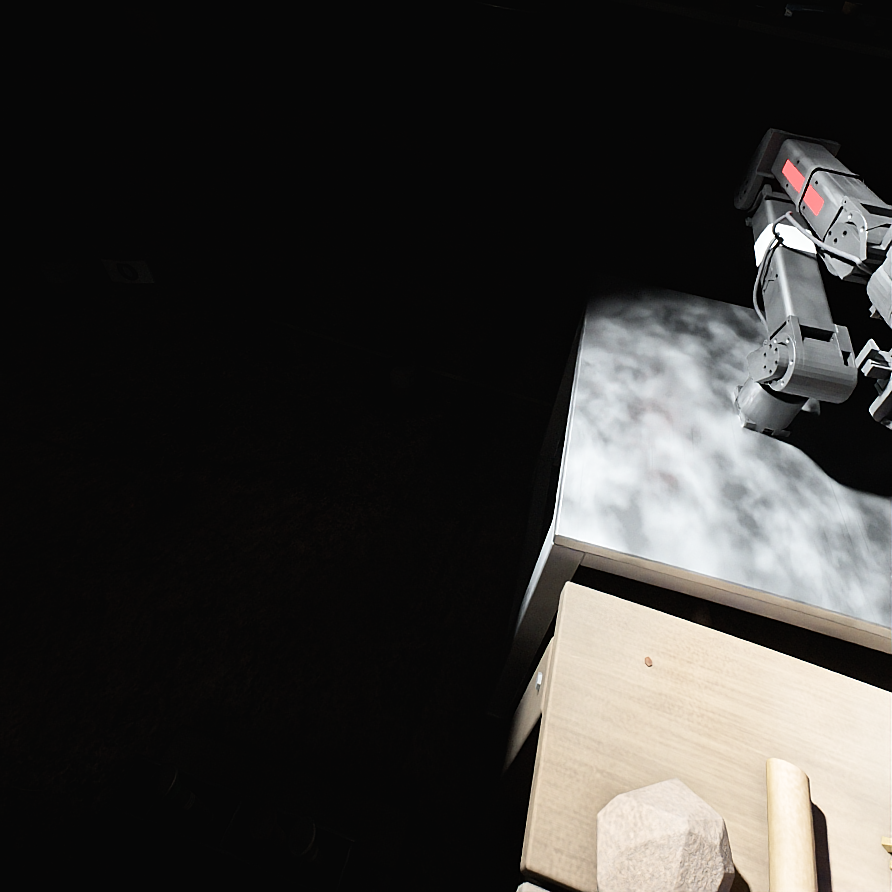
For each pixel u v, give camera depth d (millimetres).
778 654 433
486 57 1984
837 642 1009
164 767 455
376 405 1276
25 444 1075
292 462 1127
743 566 452
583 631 423
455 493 1129
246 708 805
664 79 3103
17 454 1057
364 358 1393
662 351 657
